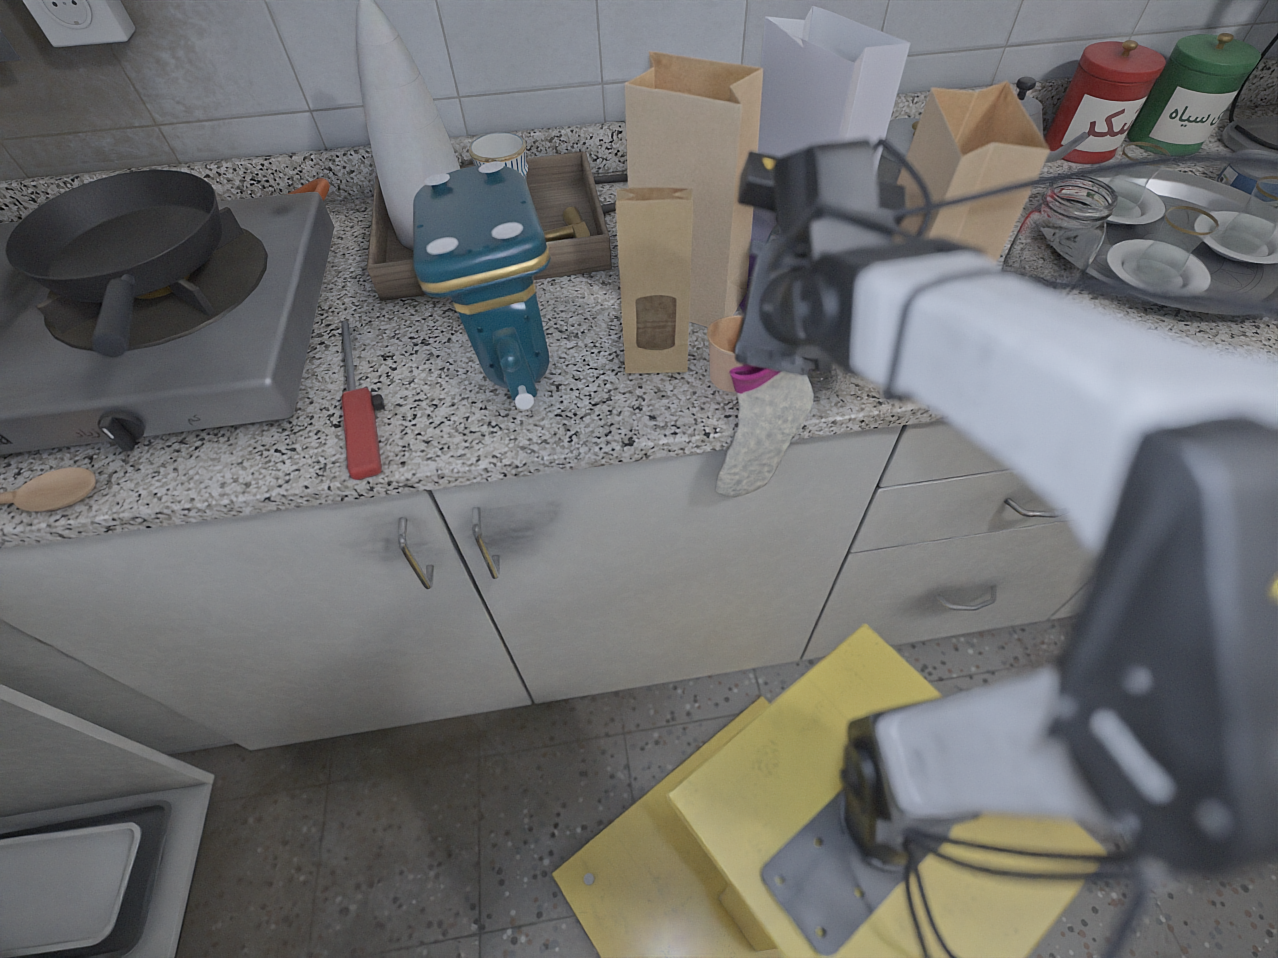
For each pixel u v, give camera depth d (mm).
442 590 900
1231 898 1175
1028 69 1003
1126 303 806
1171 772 173
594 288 844
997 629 1486
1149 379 190
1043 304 252
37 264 687
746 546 936
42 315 717
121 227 742
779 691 1413
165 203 765
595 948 1151
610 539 864
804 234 397
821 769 533
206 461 687
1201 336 768
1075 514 213
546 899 1196
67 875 1135
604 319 808
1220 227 877
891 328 309
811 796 521
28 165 893
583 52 890
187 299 711
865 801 416
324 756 1352
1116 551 178
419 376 755
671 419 708
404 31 839
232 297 723
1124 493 172
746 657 1290
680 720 1381
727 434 698
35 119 852
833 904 470
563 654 1138
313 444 698
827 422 706
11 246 666
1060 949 1137
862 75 679
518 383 679
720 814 515
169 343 685
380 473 672
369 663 1046
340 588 855
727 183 641
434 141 792
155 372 660
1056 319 237
